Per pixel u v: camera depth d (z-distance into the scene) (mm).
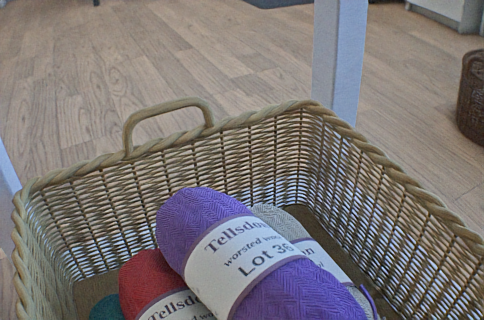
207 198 302
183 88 1248
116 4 2287
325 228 504
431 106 1111
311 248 320
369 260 417
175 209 302
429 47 1516
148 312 277
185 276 275
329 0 429
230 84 1254
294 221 349
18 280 247
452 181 834
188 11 1988
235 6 2018
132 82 1311
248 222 281
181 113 1122
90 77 1378
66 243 398
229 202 306
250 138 434
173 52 1509
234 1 2108
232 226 274
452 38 1631
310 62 1375
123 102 1198
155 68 1393
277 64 1367
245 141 432
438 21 1838
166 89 1250
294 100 435
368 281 421
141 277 305
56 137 1060
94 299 415
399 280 370
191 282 269
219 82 1269
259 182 478
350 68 480
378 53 1444
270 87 1226
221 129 408
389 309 388
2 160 358
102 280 437
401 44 1532
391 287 386
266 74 1303
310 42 1538
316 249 322
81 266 426
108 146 1008
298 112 440
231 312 235
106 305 338
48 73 1458
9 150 1022
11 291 636
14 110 1223
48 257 365
